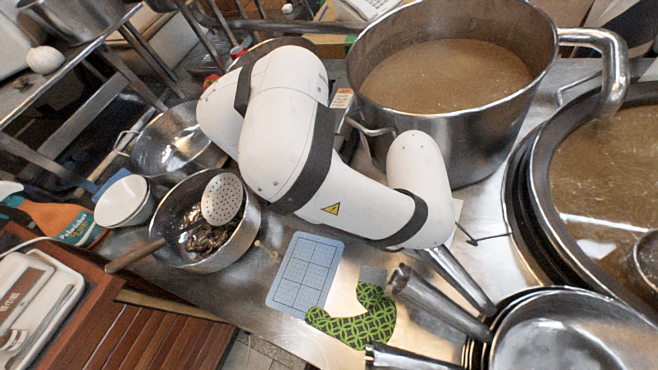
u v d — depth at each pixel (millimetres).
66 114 3137
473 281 385
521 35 556
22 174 1105
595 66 694
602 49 558
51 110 3043
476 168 563
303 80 257
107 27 798
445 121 446
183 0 934
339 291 571
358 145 764
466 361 372
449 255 389
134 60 1265
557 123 566
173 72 1295
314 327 539
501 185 593
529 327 399
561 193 519
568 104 564
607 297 356
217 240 691
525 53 561
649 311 383
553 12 2018
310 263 617
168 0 923
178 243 732
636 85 562
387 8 1081
